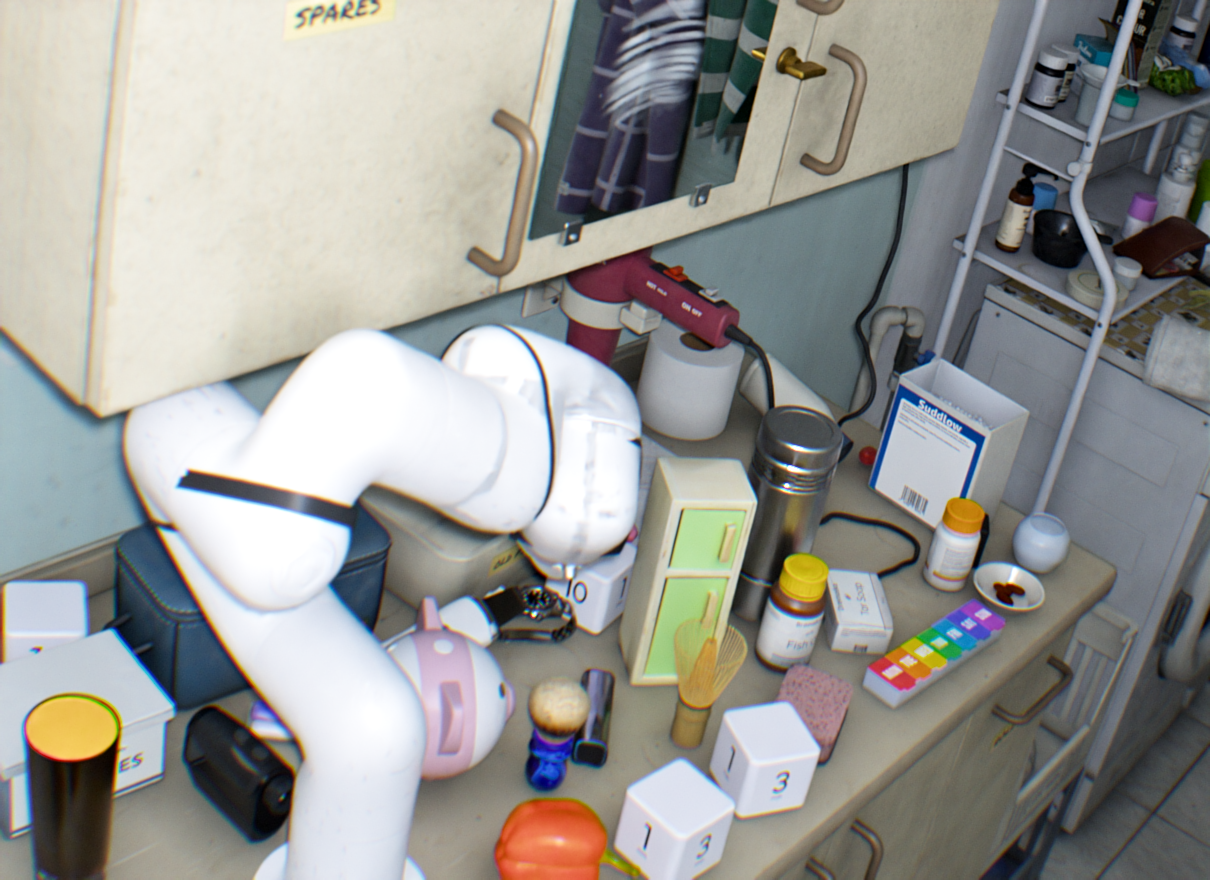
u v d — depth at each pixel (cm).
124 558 122.9
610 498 102.7
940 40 145.7
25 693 109.9
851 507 180.8
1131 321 255.3
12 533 124.3
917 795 159.2
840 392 245.9
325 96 87.4
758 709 135.2
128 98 76.3
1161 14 264.2
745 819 131.1
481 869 117.9
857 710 148.3
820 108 132.6
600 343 168.2
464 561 140.6
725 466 144.0
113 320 80.1
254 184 85.2
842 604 157.9
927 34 143.2
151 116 77.8
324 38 85.8
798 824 132.1
